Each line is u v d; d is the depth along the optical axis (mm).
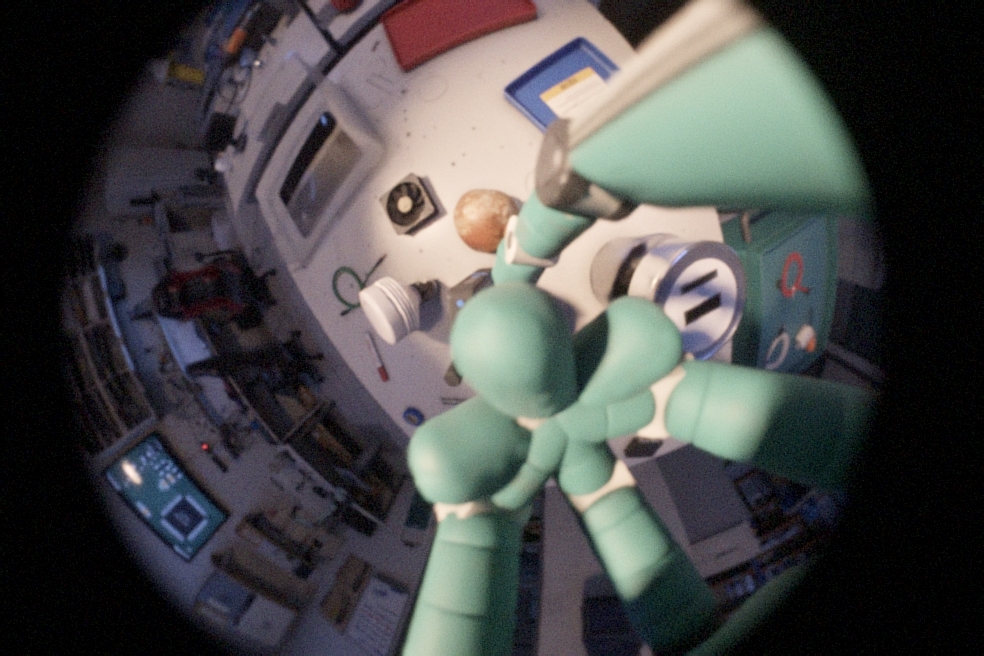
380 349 459
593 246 288
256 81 243
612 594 500
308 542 1258
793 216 149
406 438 1941
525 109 226
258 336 1913
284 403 1917
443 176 295
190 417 917
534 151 253
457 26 171
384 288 274
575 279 314
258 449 1408
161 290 701
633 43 192
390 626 621
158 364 757
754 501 909
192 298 986
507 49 185
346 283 412
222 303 1256
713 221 212
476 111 242
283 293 1594
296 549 1110
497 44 182
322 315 467
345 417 2107
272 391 1180
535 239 50
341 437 2370
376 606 789
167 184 727
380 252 368
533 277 72
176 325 1004
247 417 1443
